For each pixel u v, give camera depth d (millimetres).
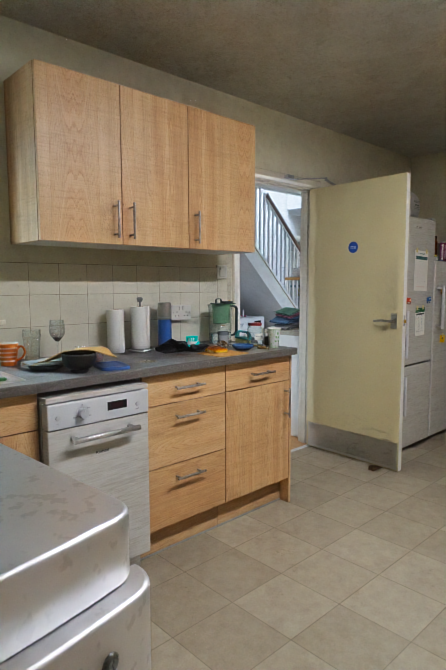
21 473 794
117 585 645
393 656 1746
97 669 581
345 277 3650
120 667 612
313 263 3857
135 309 2696
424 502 2977
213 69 2843
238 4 2185
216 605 2027
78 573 590
